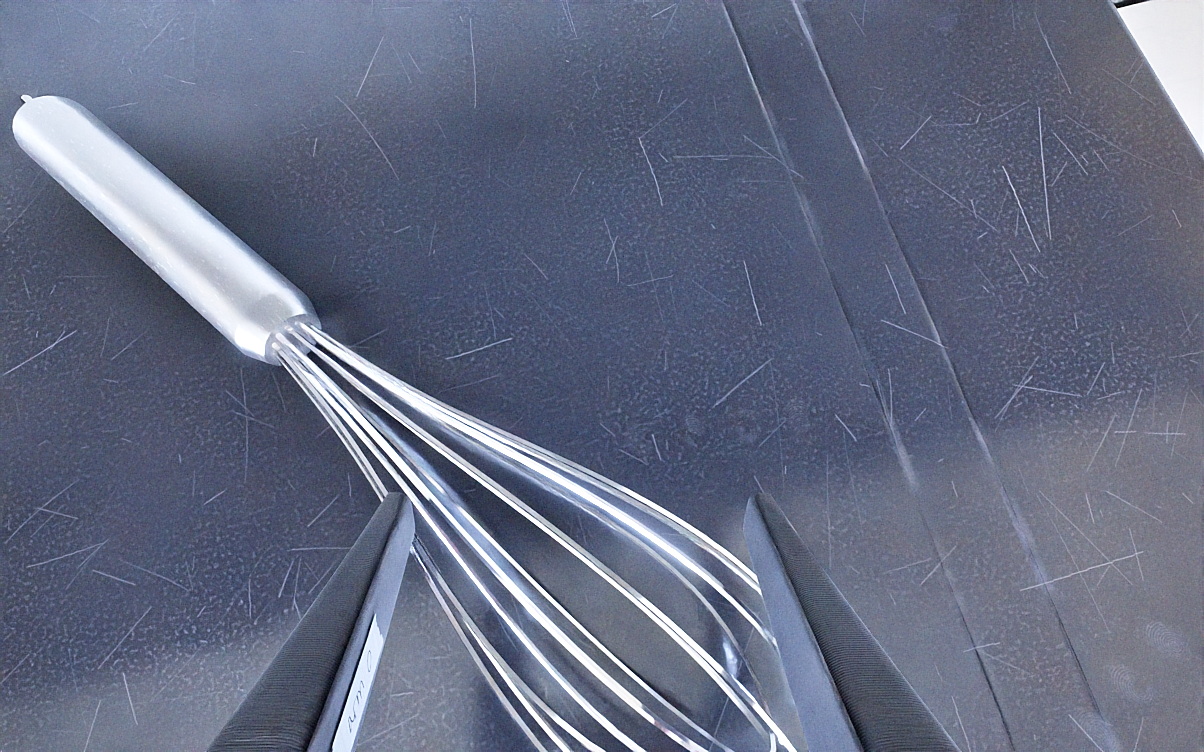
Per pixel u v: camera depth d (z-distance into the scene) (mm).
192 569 163
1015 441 164
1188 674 148
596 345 175
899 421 167
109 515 168
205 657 157
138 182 168
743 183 188
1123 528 157
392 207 190
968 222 181
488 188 190
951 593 155
